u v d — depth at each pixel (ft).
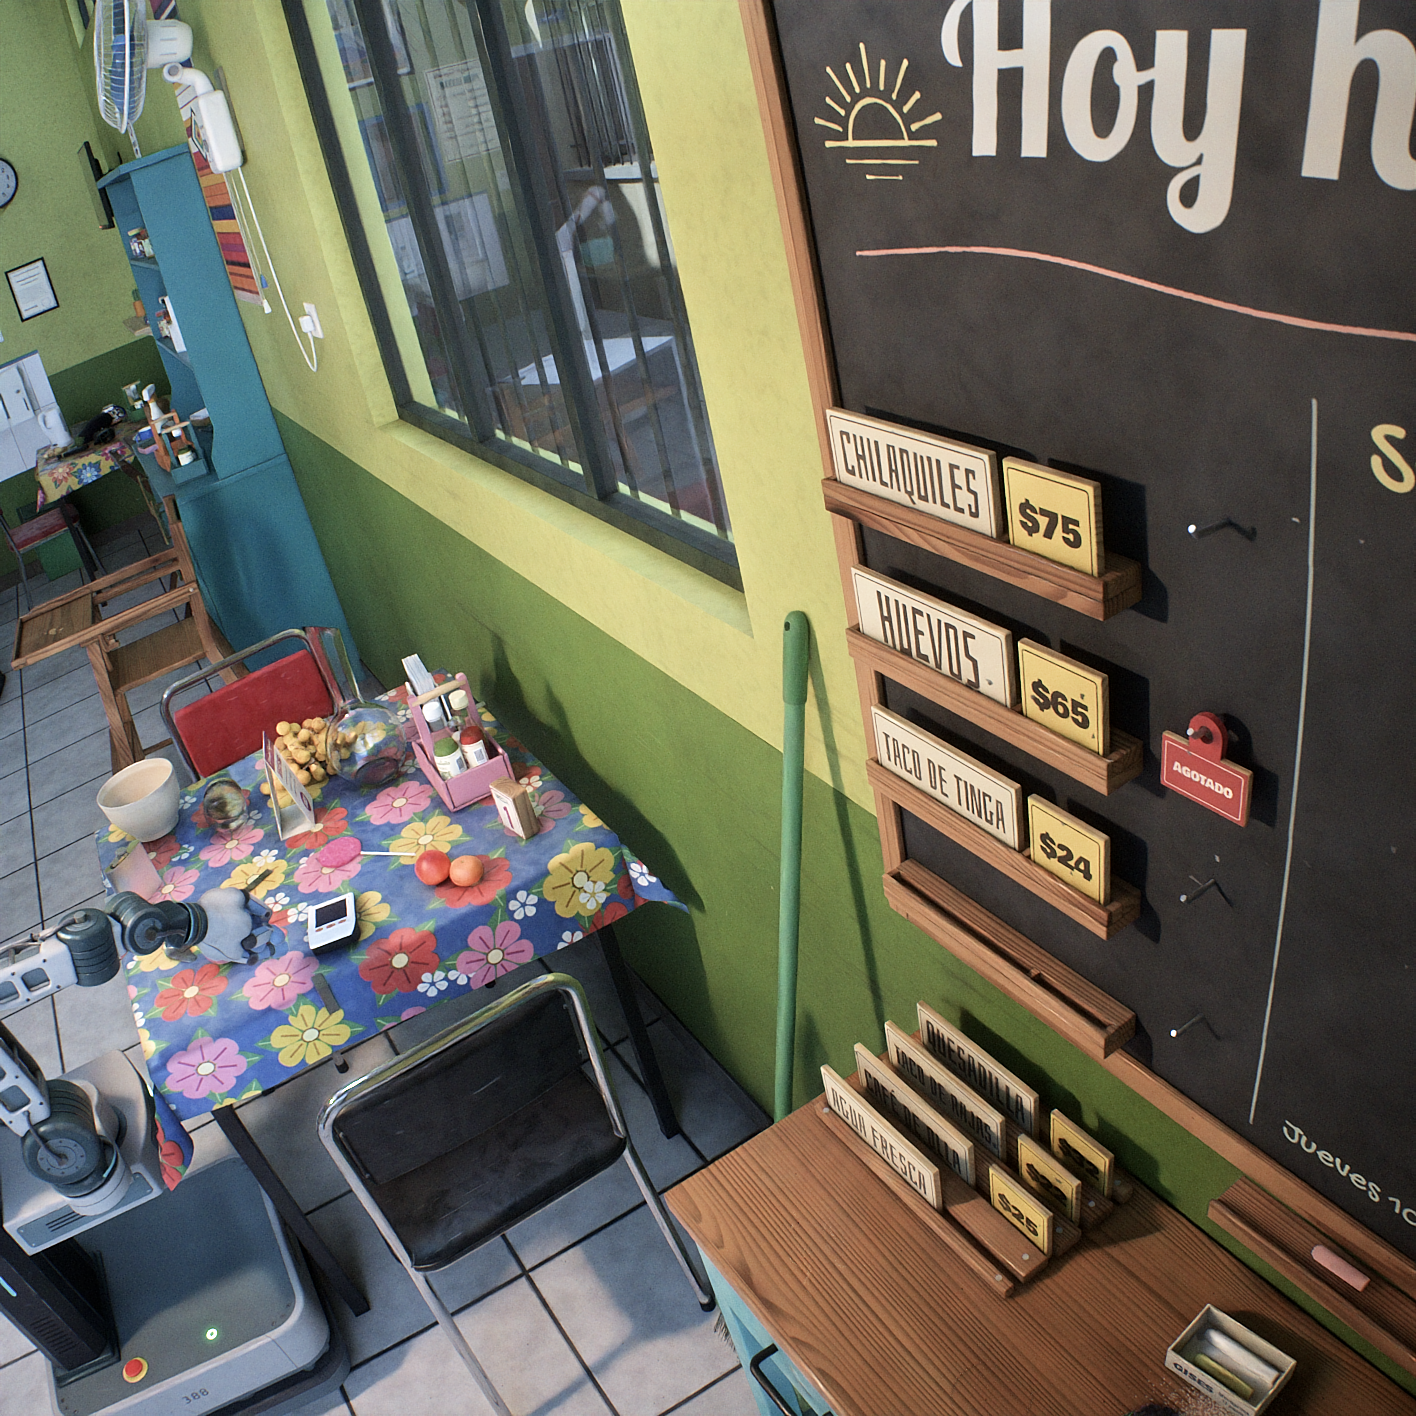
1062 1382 3.103
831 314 3.030
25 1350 6.589
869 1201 3.814
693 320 3.829
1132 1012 3.171
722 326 3.690
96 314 19.843
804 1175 3.960
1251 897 2.575
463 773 6.549
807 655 4.088
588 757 7.096
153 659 11.107
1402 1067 2.321
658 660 5.428
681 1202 3.961
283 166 7.656
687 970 7.249
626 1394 5.930
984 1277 3.451
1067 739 2.760
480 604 7.781
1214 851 2.629
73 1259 5.839
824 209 2.849
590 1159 5.590
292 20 6.802
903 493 2.932
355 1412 6.038
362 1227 7.212
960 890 3.753
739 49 2.953
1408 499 1.812
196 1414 5.595
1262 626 2.234
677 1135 7.449
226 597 12.668
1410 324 1.663
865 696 3.697
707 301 3.699
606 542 5.563
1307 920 2.437
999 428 2.672
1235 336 1.988
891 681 3.582
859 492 3.060
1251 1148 2.895
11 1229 5.094
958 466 2.698
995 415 2.664
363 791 6.993
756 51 2.722
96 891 11.184
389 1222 5.021
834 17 2.472
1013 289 2.427
